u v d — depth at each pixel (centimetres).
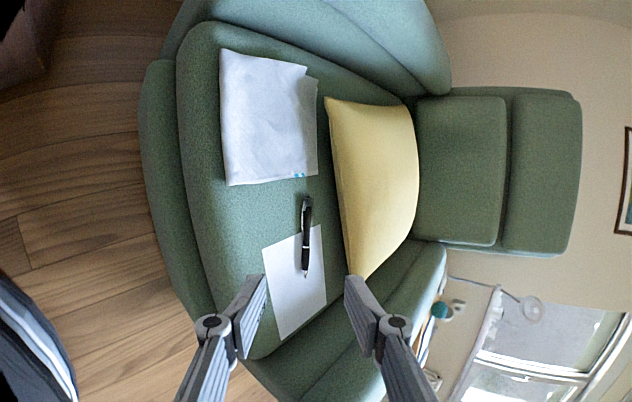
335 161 33.5
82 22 21.7
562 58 51.1
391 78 50.5
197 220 24.2
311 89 30.8
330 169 38.3
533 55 60.0
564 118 38.9
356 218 35.8
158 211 27.9
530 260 81.2
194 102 20.0
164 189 26.5
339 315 43.6
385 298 48.6
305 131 31.3
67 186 30.3
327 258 40.5
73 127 29.4
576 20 37.8
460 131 57.6
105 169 38.3
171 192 27.1
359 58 38.4
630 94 30.2
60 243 29.0
